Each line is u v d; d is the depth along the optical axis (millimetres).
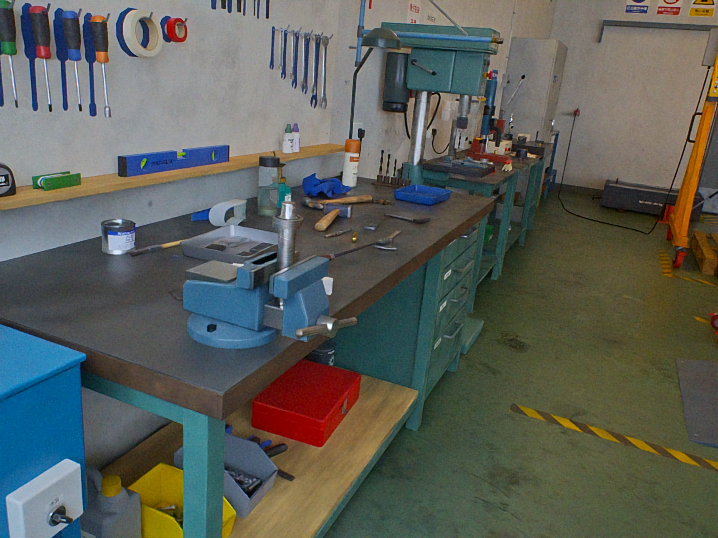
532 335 3401
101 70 1465
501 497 2031
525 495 2052
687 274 4923
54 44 1334
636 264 5079
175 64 1692
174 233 1675
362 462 1856
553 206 7322
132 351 990
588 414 2613
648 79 7788
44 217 1426
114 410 1784
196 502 1012
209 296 1059
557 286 4305
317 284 1034
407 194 2397
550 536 1874
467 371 2901
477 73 2835
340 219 2014
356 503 1938
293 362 1095
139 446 1832
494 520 1920
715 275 4971
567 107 8267
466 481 2096
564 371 2996
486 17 4830
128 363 962
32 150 1338
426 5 3507
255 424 1969
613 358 3200
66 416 873
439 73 2907
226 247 1586
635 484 2167
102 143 1513
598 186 8350
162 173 1623
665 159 7931
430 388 2429
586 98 8143
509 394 2720
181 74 1723
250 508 1592
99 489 1303
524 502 2017
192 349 1016
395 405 2197
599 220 6748
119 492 1299
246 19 1946
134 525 1344
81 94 1426
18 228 1368
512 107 5997
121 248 1453
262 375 996
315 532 1570
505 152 4893
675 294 4376
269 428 1953
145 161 1586
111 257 1432
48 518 837
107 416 1762
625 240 5907
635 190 7245
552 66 5758
